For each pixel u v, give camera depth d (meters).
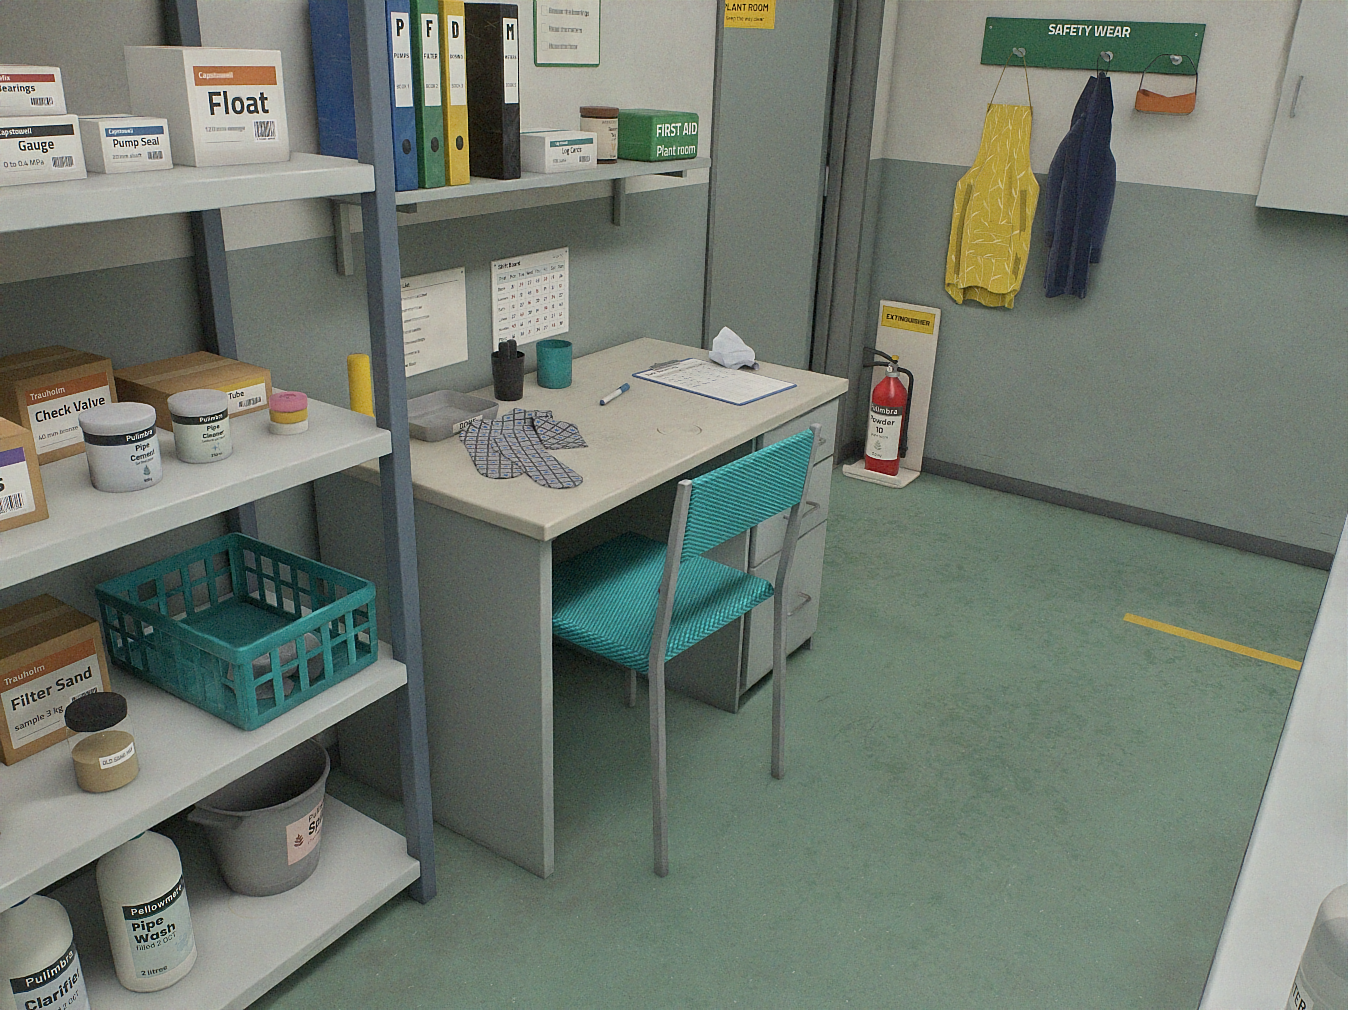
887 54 3.714
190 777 1.516
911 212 3.885
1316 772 0.977
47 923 1.494
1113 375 3.670
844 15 3.648
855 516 3.741
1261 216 3.290
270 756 1.613
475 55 2.002
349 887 1.896
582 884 2.068
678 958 1.910
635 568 2.284
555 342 2.491
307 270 1.996
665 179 2.839
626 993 1.835
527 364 2.567
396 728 2.193
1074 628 3.068
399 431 1.665
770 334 4.124
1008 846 2.213
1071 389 3.761
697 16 2.781
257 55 1.438
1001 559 3.468
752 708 2.639
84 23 1.573
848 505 3.828
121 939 1.628
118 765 1.472
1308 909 0.817
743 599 2.183
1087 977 1.904
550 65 2.381
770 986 1.861
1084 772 2.452
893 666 2.843
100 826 1.416
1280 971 0.760
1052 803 2.346
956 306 3.898
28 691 1.518
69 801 1.459
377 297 1.581
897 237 3.941
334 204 1.997
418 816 1.926
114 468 1.385
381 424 1.660
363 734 2.265
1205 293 3.439
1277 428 3.441
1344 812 0.926
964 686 2.766
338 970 1.855
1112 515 3.807
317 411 1.724
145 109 1.444
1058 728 2.609
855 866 2.142
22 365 1.480
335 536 2.113
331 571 1.807
